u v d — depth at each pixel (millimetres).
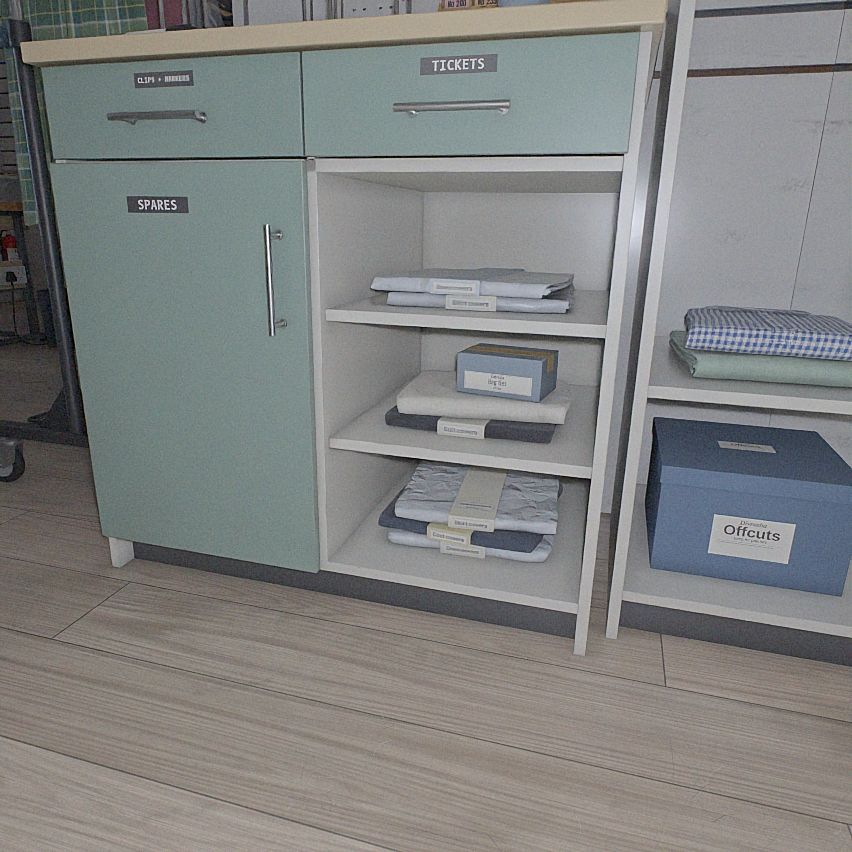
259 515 1102
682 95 823
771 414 1365
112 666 978
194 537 1156
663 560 1100
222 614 1112
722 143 1253
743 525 1045
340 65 857
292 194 925
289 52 871
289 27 850
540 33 781
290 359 1001
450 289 1003
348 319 996
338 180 1001
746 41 1196
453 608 1112
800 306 1293
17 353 3215
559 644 1049
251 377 1030
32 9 1421
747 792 778
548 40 780
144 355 1076
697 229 1307
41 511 1489
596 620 1116
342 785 778
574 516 1305
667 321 1372
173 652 1012
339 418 1100
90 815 732
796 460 1086
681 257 1330
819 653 1015
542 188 1212
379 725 873
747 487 1024
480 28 786
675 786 785
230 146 931
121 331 1076
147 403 1102
